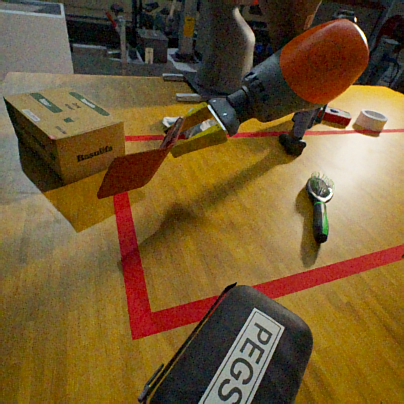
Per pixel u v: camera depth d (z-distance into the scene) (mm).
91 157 547
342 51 416
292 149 764
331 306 414
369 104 1268
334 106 1167
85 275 395
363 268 482
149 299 382
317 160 769
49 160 532
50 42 1758
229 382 261
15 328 328
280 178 669
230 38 920
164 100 942
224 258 457
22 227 444
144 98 931
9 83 868
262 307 331
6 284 368
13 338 319
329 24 423
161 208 527
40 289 369
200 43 3118
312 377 333
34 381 291
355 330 389
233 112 460
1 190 501
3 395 278
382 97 1399
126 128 751
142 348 331
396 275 481
